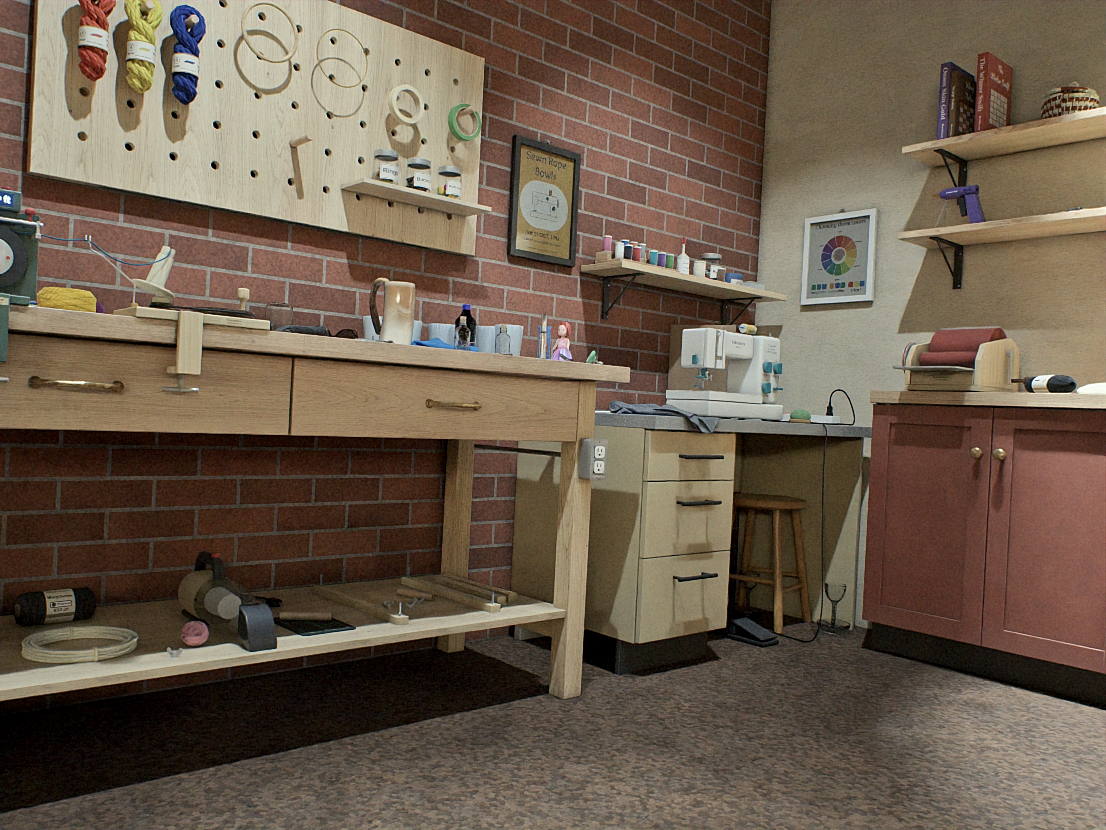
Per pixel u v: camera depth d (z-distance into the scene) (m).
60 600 1.936
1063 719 2.377
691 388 3.378
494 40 2.837
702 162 3.512
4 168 1.980
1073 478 2.547
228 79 2.258
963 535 2.771
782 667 2.746
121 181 2.103
